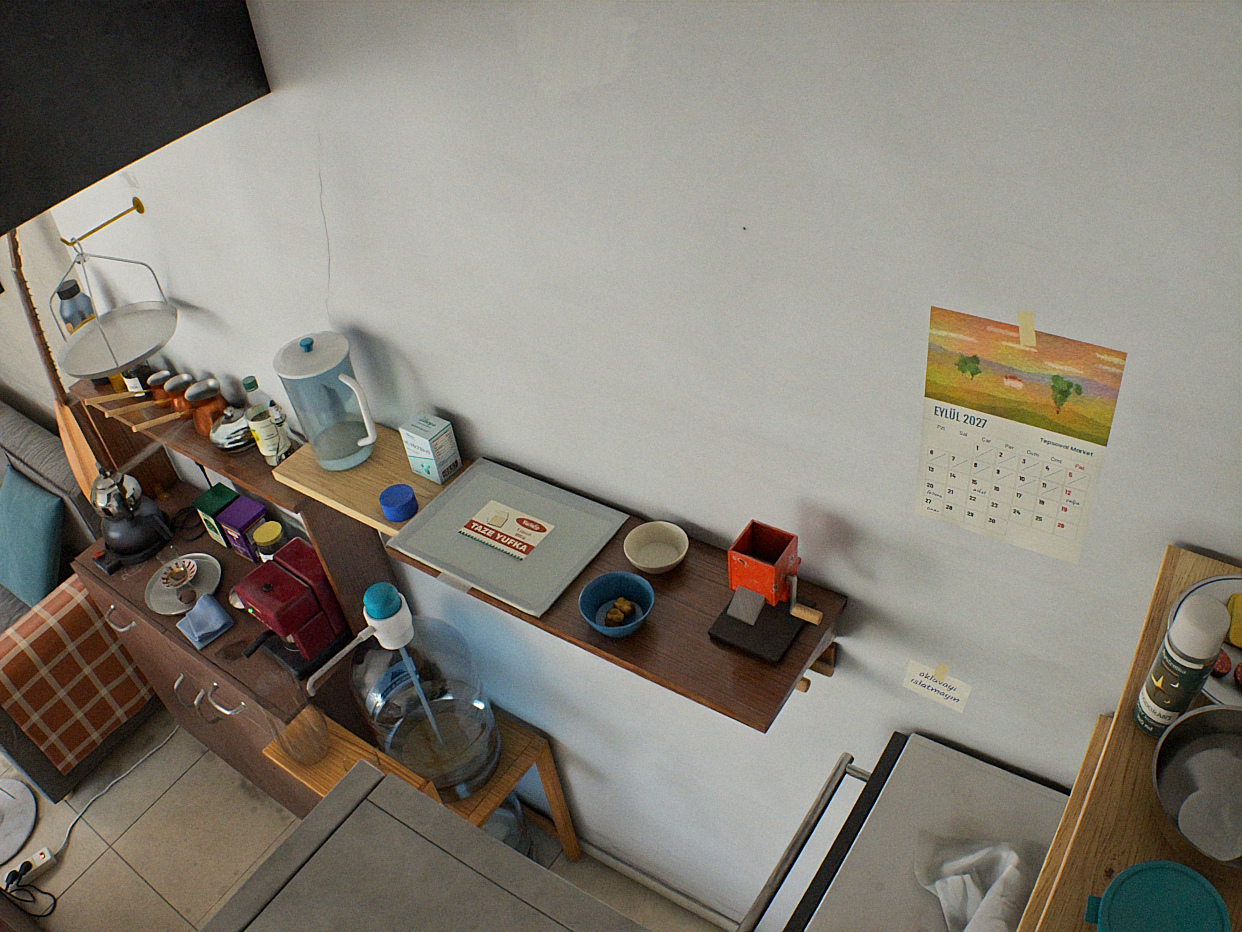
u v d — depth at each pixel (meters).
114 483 2.329
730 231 1.093
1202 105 0.719
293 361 1.589
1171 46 0.705
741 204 1.062
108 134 1.204
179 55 1.253
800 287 1.085
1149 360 0.888
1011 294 0.937
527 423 1.545
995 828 1.290
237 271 1.792
